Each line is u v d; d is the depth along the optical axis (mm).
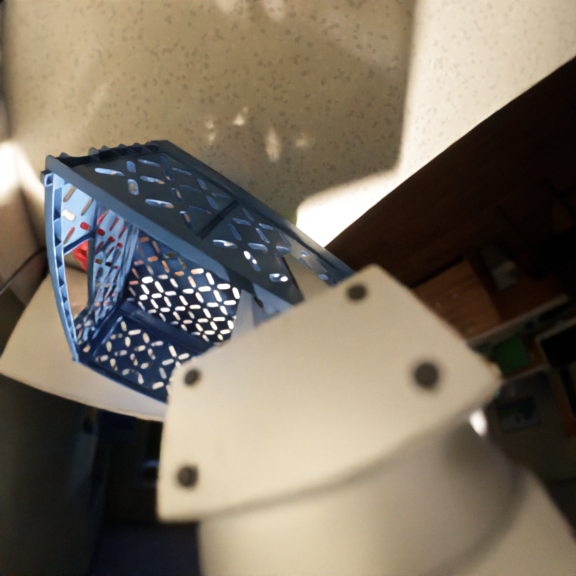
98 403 240
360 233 1383
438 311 1516
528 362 1054
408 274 1759
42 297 225
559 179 841
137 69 97
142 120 138
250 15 83
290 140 181
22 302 239
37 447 288
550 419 1697
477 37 80
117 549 775
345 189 230
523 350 1110
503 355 1273
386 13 81
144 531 1217
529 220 1177
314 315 54
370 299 51
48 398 382
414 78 125
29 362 176
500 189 1011
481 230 1314
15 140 88
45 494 270
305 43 106
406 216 1257
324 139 181
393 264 1649
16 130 81
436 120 155
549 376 1857
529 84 98
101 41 63
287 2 76
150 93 119
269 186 223
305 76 130
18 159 107
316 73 128
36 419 304
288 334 52
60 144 122
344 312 51
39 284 258
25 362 170
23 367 165
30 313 200
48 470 326
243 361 51
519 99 550
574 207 797
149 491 1646
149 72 103
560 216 985
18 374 155
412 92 136
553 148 692
